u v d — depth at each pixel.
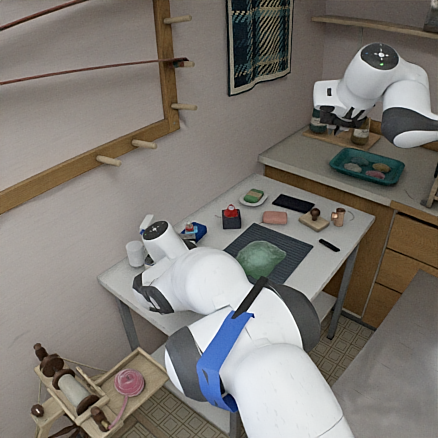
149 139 1.158
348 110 0.743
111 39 0.946
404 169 1.563
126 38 0.980
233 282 0.518
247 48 1.350
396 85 0.651
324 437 0.331
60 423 1.319
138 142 1.083
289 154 1.721
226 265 0.524
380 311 1.687
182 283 0.541
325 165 1.617
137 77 1.062
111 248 1.229
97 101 0.989
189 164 1.385
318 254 1.252
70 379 0.903
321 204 1.504
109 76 0.988
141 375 0.984
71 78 0.903
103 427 0.846
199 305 0.518
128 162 1.156
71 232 1.079
